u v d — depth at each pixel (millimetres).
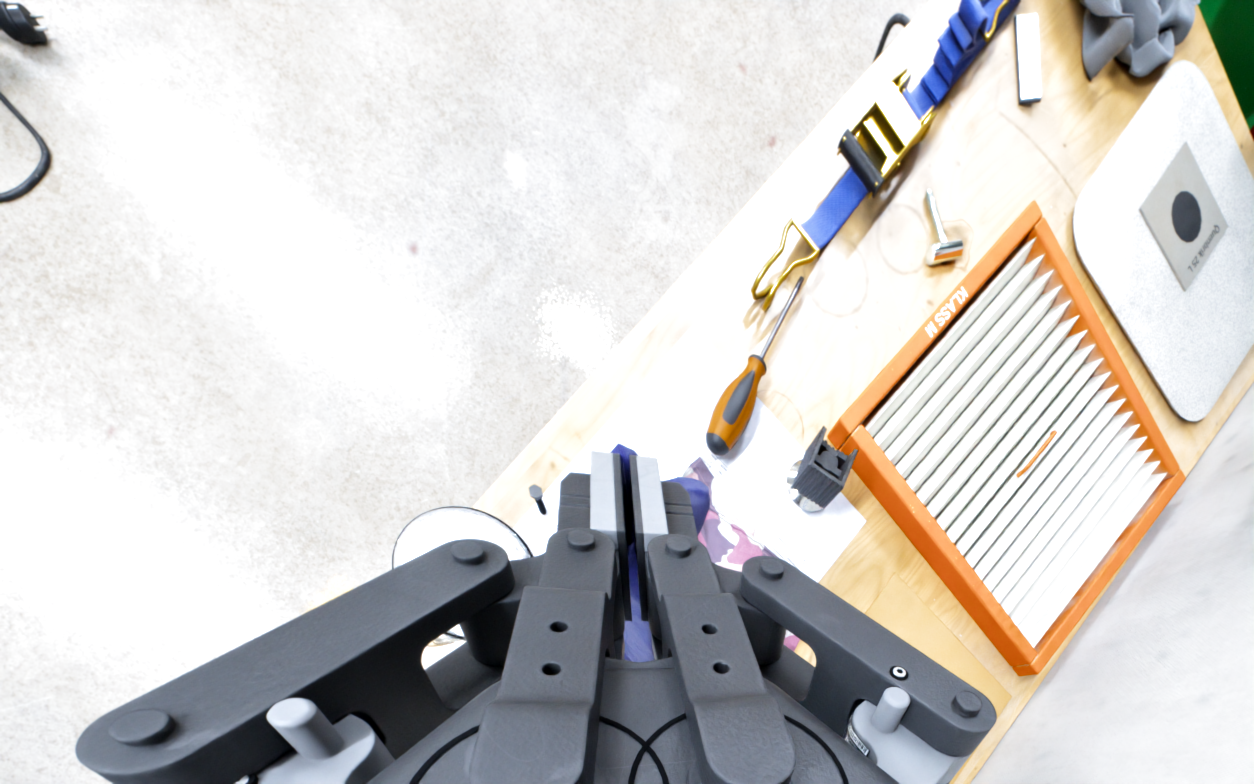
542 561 98
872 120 469
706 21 1203
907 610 571
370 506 1107
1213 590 525
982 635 612
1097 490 618
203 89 951
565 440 445
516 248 1136
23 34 859
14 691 966
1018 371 578
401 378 1098
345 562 1105
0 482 928
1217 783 395
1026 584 597
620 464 117
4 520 935
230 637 1058
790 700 84
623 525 103
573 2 1116
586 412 447
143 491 990
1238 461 627
